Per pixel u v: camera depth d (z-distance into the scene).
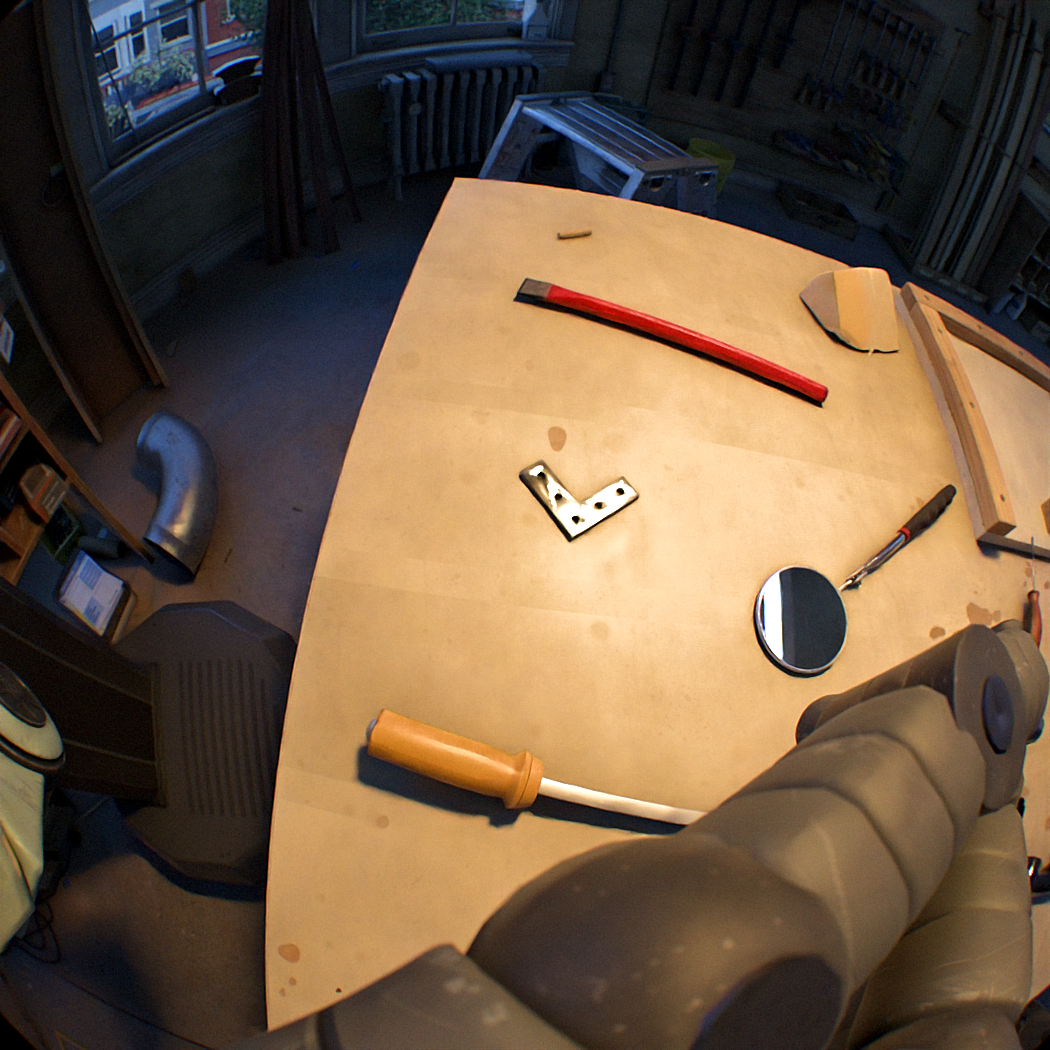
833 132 1.964
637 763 0.323
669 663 0.355
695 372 0.475
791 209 2.259
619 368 0.465
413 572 0.365
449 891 0.273
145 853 0.849
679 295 0.524
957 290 2.332
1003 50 1.005
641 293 0.517
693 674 0.353
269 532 1.272
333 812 0.287
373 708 0.322
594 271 0.525
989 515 0.415
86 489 0.870
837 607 0.378
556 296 0.481
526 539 0.385
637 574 0.381
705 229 0.597
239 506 1.292
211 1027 0.636
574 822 0.302
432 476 0.399
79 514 1.210
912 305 0.560
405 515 0.383
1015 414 0.525
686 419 0.448
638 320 0.477
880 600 0.392
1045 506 0.444
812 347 0.519
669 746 0.329
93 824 0.840
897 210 2.339
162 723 0.796
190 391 1.438
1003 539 0.426
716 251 0.575
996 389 0.539
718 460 0.433
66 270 0.965
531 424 0.428
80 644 0.593
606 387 0.453
